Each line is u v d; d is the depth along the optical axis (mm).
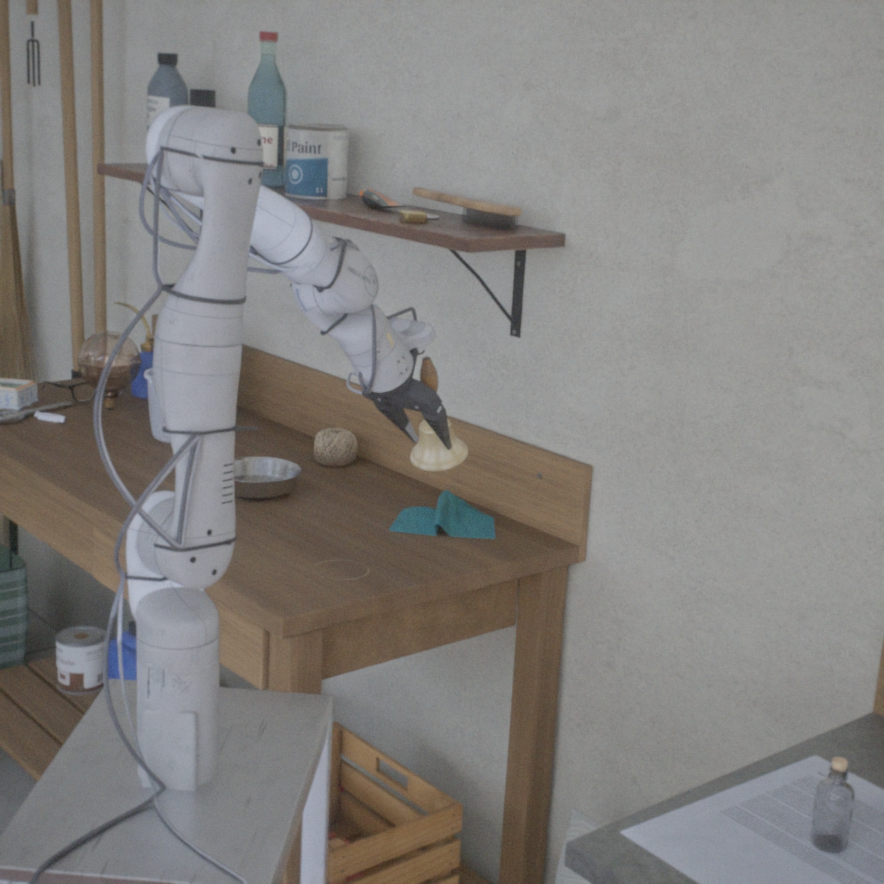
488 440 2389
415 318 1906
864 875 1479
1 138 3805
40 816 1541
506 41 2256
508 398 2366
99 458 2579
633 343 2131
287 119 2756
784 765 1705
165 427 1538
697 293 2023
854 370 1838
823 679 1942
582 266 2192
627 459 2173
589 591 2277
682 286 2043
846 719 1921
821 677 1944
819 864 1495
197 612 1585
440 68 2388
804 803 1618
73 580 3825
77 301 3482
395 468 2602
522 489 2339
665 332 2079
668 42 2003
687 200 2015
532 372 2312
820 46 1813
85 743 1704
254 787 1624
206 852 1489
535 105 2225
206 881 1438
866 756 1738
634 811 2264
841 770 1502
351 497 2433
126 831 1520
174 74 2884
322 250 1655
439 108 2403
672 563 2130
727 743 2092
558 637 2303
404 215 2237
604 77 2105
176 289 1480
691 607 2112
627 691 2240
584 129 2151
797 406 1915
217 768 1652
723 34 1928
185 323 1475
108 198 3376
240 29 2841
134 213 3286
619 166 2106
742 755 2073
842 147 1808
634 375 2138
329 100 2642
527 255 2284
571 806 2380
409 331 1881
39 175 3653
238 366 1522
